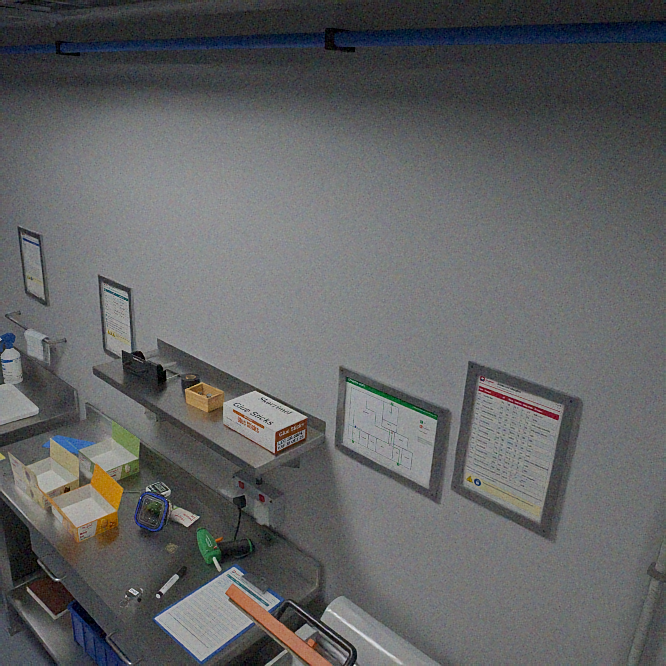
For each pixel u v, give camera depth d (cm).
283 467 195.8
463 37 116.3
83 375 282.6
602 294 116.8
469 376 139.8
